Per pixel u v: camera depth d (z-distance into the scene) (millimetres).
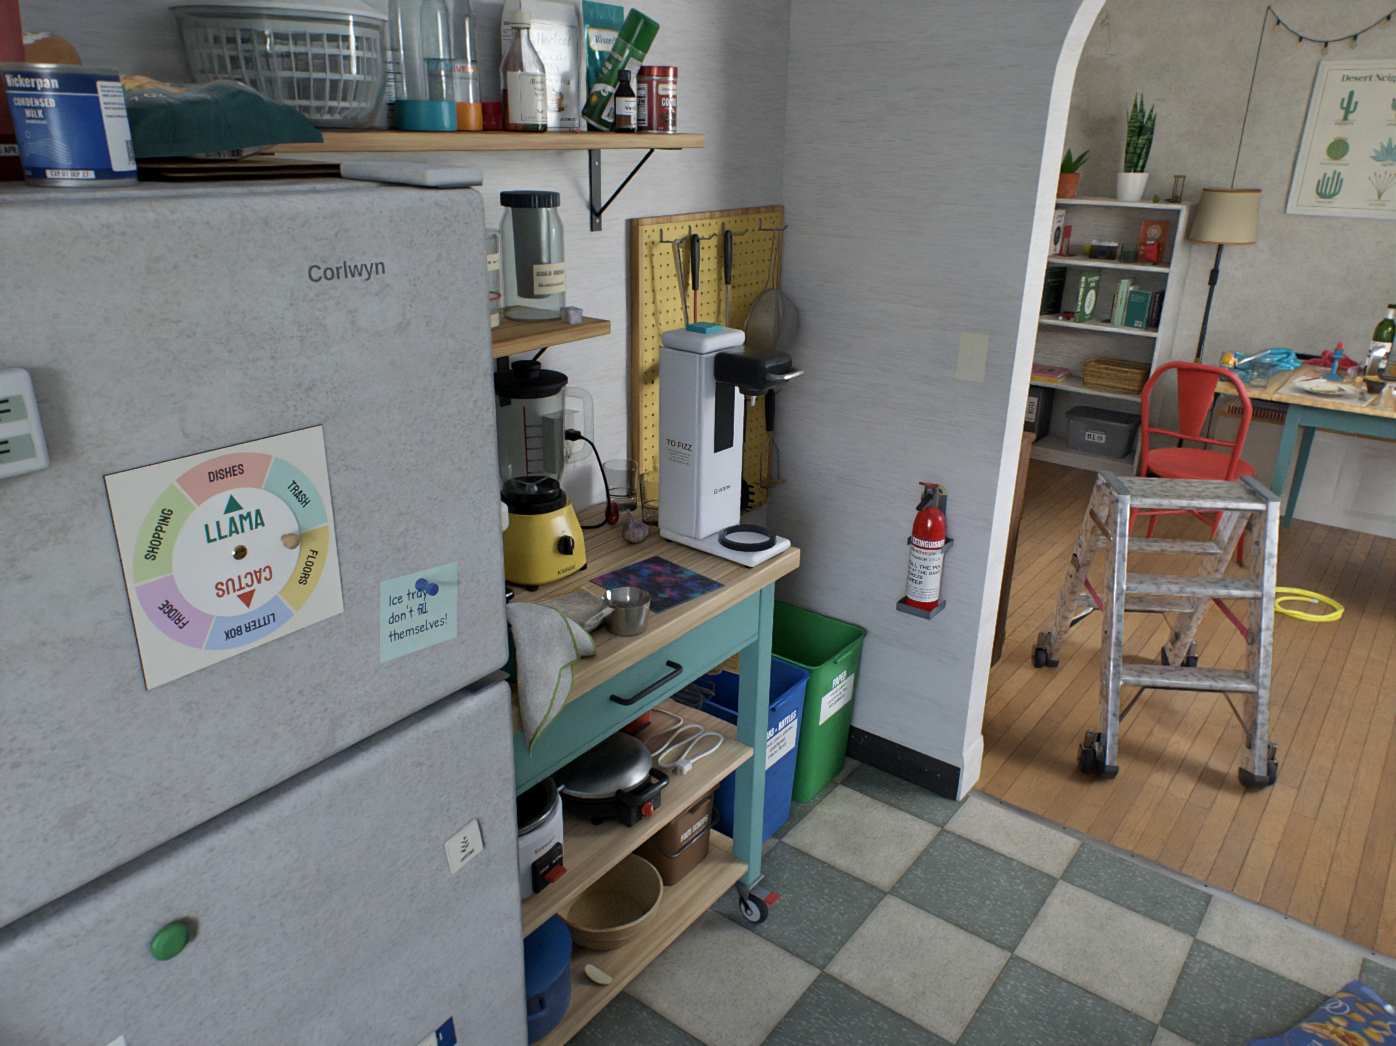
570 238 2047
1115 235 5337
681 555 2022
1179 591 2842
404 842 1032
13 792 719
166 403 739
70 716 738
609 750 1970
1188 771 2952
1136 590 2850
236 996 912
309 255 801
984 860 2576
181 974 862
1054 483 5286
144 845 807
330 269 817
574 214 2041
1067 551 4448
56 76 733
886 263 2486
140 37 1349
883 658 2816
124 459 725
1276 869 2575
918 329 2484
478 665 1057
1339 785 2909
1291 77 4726
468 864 1118
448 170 892
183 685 801
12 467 654
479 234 928
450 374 939
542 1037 1842
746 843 2272
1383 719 3239
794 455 2804
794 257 2633
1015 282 2312
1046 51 2143
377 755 981
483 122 1713
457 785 1074
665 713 2289
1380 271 4728
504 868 1169
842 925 2358
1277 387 4114
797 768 2729
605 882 2184
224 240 745
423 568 967
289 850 920
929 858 2578
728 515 2073
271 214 769
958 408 2478
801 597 2927
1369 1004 2114
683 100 2222
